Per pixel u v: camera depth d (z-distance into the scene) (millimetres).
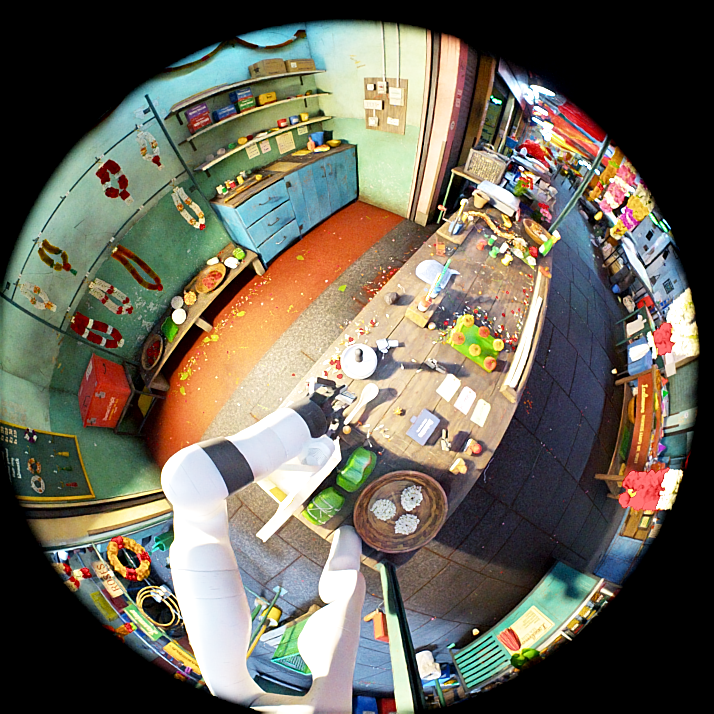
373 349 770
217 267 1532
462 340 720
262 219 1351
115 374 1076
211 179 1008
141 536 865
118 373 1124
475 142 1116
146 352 1374
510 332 749
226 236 1575
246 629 65
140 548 509
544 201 1042
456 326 770
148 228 879
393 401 715
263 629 680
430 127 780
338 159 1343
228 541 149
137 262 864
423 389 718
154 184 654
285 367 1537
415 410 701
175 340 1393
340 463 672
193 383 1567
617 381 1150
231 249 1615
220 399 1510
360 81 529
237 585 101
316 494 646
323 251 1830
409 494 582
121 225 653
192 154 693
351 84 582
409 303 812
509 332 749
